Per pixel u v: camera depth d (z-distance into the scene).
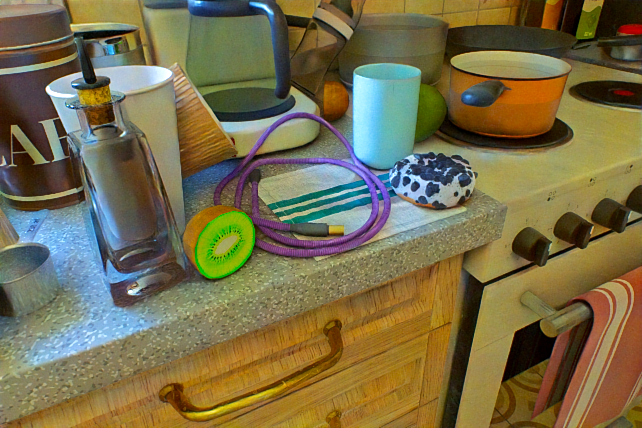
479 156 0.562
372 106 0.464
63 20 0.411
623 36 0.852
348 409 0.545
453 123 0.626
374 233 0.395
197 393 0.426
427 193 0.422
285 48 0.481
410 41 0.722
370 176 0.489
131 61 0.586
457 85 0.596
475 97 0.422
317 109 0.576
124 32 0.651
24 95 0.397
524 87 0.545
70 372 0.298
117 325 0.314
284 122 0.536
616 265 0.646
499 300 0.537
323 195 0.465
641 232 0.636
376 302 0.481
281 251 0.376
